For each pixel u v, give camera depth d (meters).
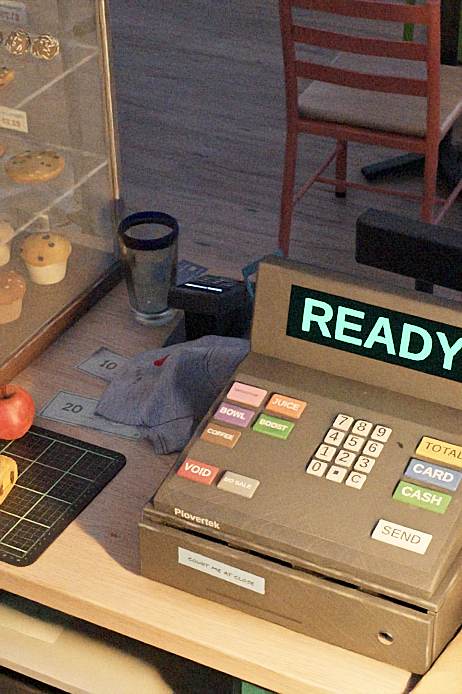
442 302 1.731
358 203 4.362
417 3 5.582
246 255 4.138
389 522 1.648
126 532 1.860
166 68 5.159
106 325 2.237
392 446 1.723
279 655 1.685
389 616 1.609
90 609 1.771
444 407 1.758
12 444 2.003
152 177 4.519
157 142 4.706
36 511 1.891
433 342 1.737
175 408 2.011
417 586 1.596
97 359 2.164
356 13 3.552
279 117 4.831
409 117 3.793
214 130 4.766
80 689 1.944
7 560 1.818
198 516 1.701
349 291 1.768
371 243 2.053
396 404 1.766
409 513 1.657
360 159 4.584
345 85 3.712
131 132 4.767
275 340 1.834
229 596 1.716
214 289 2.131
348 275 1.783
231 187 4.457
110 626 1.770
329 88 3.942
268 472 1.721
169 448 1.981
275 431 1.756
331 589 1.631
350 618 1.640
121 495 1.917
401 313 1.745
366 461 1.708
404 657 1.632
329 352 1.804
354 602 1.623
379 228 2.033
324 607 1.650
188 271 2.354
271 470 1.723
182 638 1.717
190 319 2.156
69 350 2.186
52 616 2.048
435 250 2.004
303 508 1.680
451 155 4.465
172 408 2.014
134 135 4.750
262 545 1.673
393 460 1.709
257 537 1.673
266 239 4.206
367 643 1.648
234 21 5.482
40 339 2.163
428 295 1.744
